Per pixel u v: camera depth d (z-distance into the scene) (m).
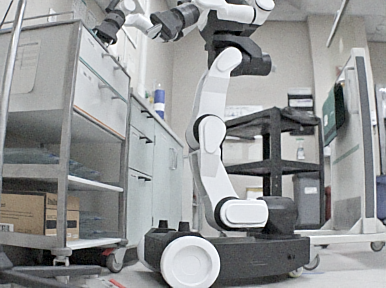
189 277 1.295
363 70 1.888
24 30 1.309
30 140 1.826
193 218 4.582
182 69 5.469
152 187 2.395
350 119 2.052
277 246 1.465
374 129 4.763
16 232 1.177
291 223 1.661
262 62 1.767
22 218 1.212
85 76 1.336
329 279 1.485
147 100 3.868
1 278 0.762
